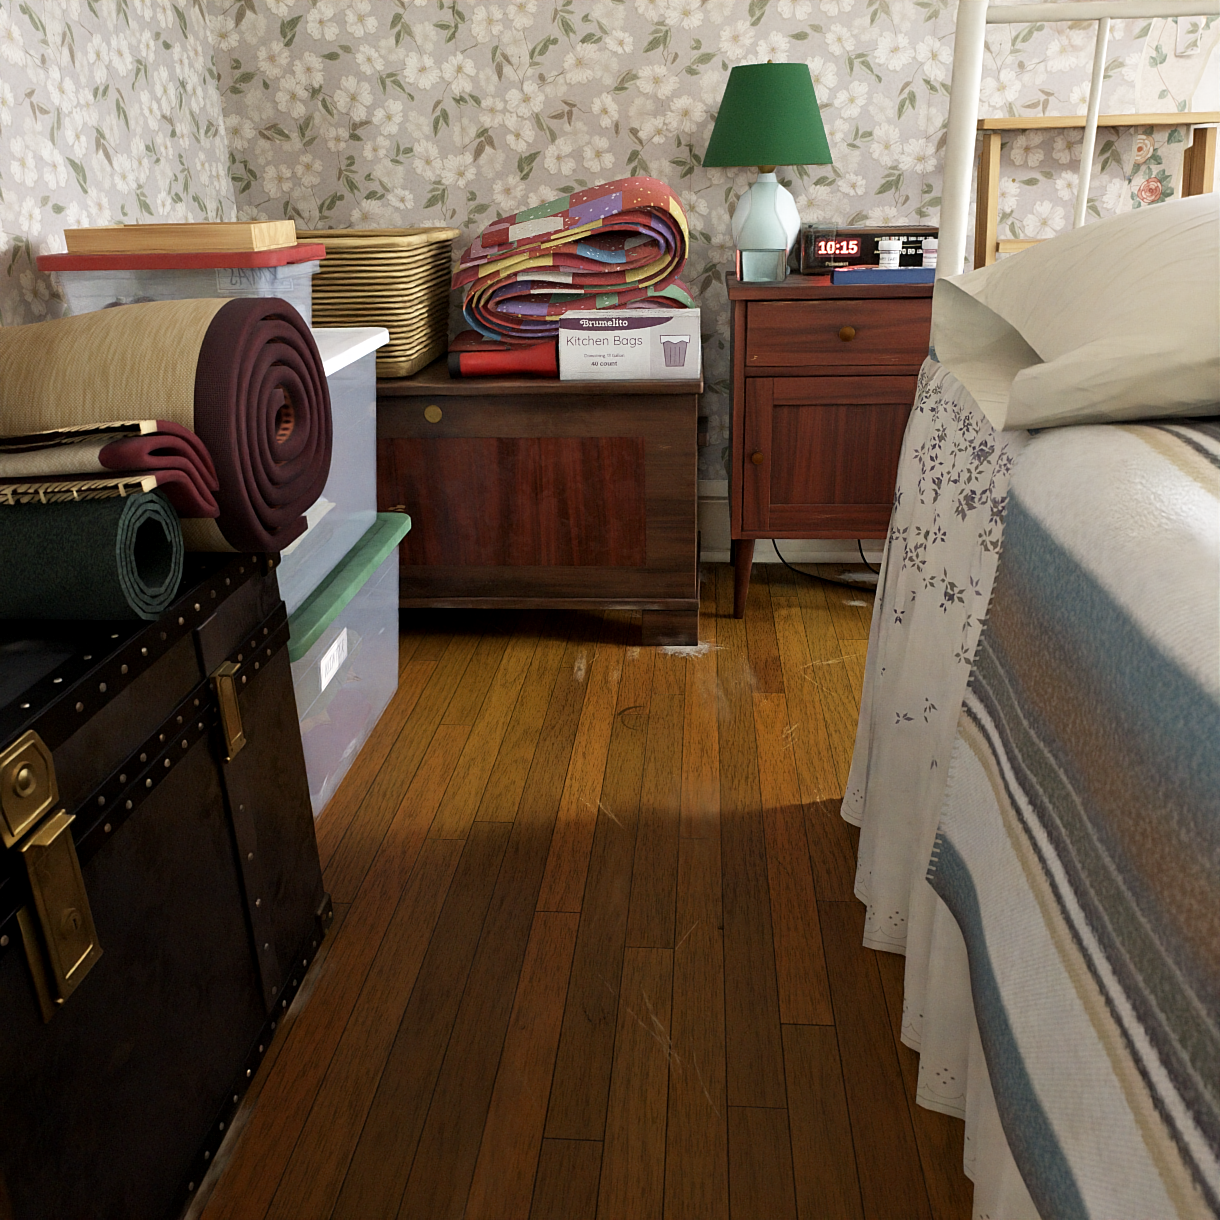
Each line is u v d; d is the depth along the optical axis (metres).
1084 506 0.658
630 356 1.850
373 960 1.231
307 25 2.154
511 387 1.858
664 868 1.381
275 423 1.090
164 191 1.992
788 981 1.183
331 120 2.216
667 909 1.304
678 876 1.365
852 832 1.446
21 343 0.969
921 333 1.911
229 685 0.993
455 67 2.160
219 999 1.001
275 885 1.130
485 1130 1.007
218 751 0.990
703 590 2.303
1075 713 0.639
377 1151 0.988
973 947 0.821
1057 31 2.052
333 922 1.297
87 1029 0.785
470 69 2.159
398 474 1.953
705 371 2.344
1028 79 2.085
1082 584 0.636
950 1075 0.991
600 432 1.895
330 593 1.469
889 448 1.999
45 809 0.725
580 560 1.986
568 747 1.681
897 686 1.123
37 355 0.950
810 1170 0.958
